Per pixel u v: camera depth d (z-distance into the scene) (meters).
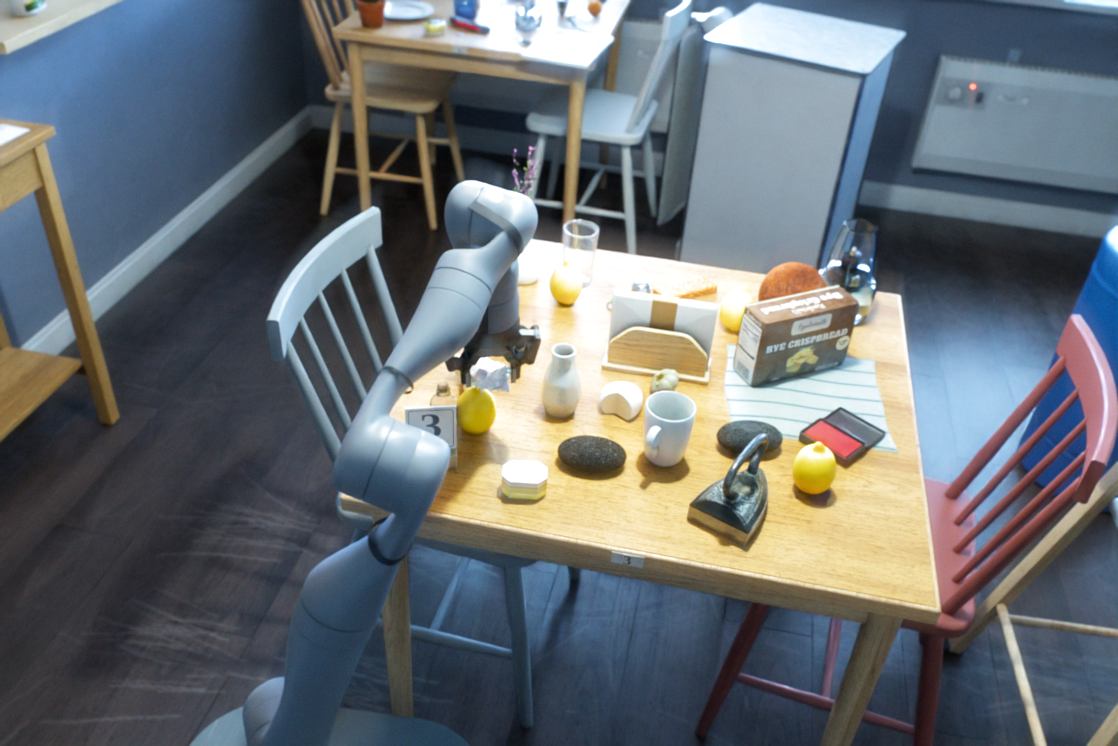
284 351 1.525
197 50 3.254
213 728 1.538
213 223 3.468
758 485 1.350
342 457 0.986
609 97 3.420
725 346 1.691
